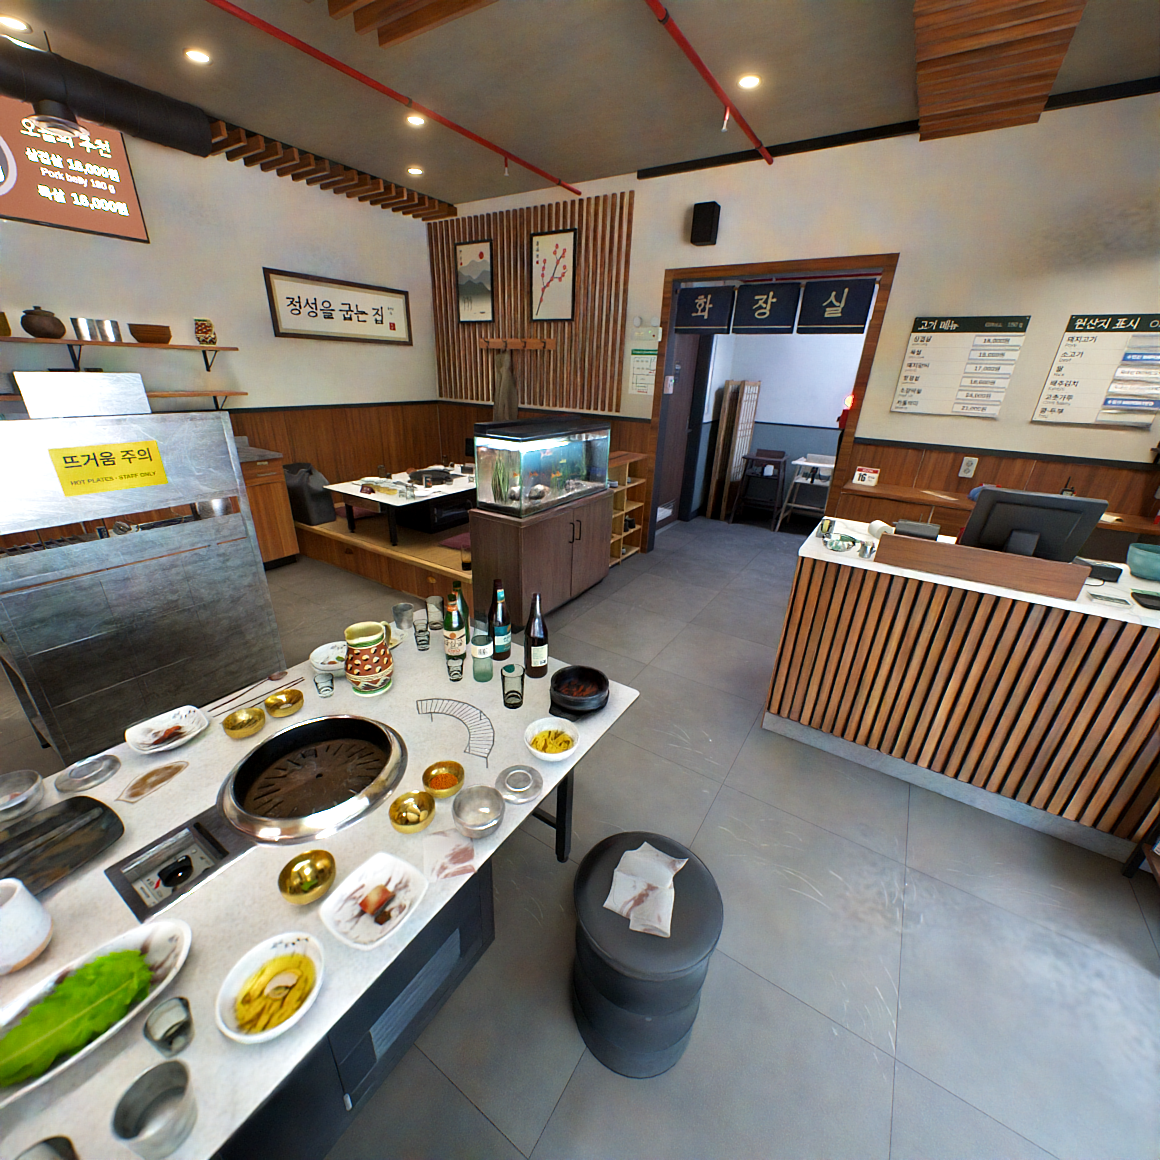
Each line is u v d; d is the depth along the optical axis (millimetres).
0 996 714
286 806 1060
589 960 1150
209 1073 645
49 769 2058
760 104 2728
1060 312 2790
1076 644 1693
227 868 903
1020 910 1643
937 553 1825
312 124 3150
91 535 2111
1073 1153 1128
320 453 4591
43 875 873
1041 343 2869
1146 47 2160
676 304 3967
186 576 2072
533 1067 1235
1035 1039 1322
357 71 2437
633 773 2144
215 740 1201
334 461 4722
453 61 2438
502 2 2029
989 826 1950
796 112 2798
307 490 4045
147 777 1089
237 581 2246
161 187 3273
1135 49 2175
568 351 4463
